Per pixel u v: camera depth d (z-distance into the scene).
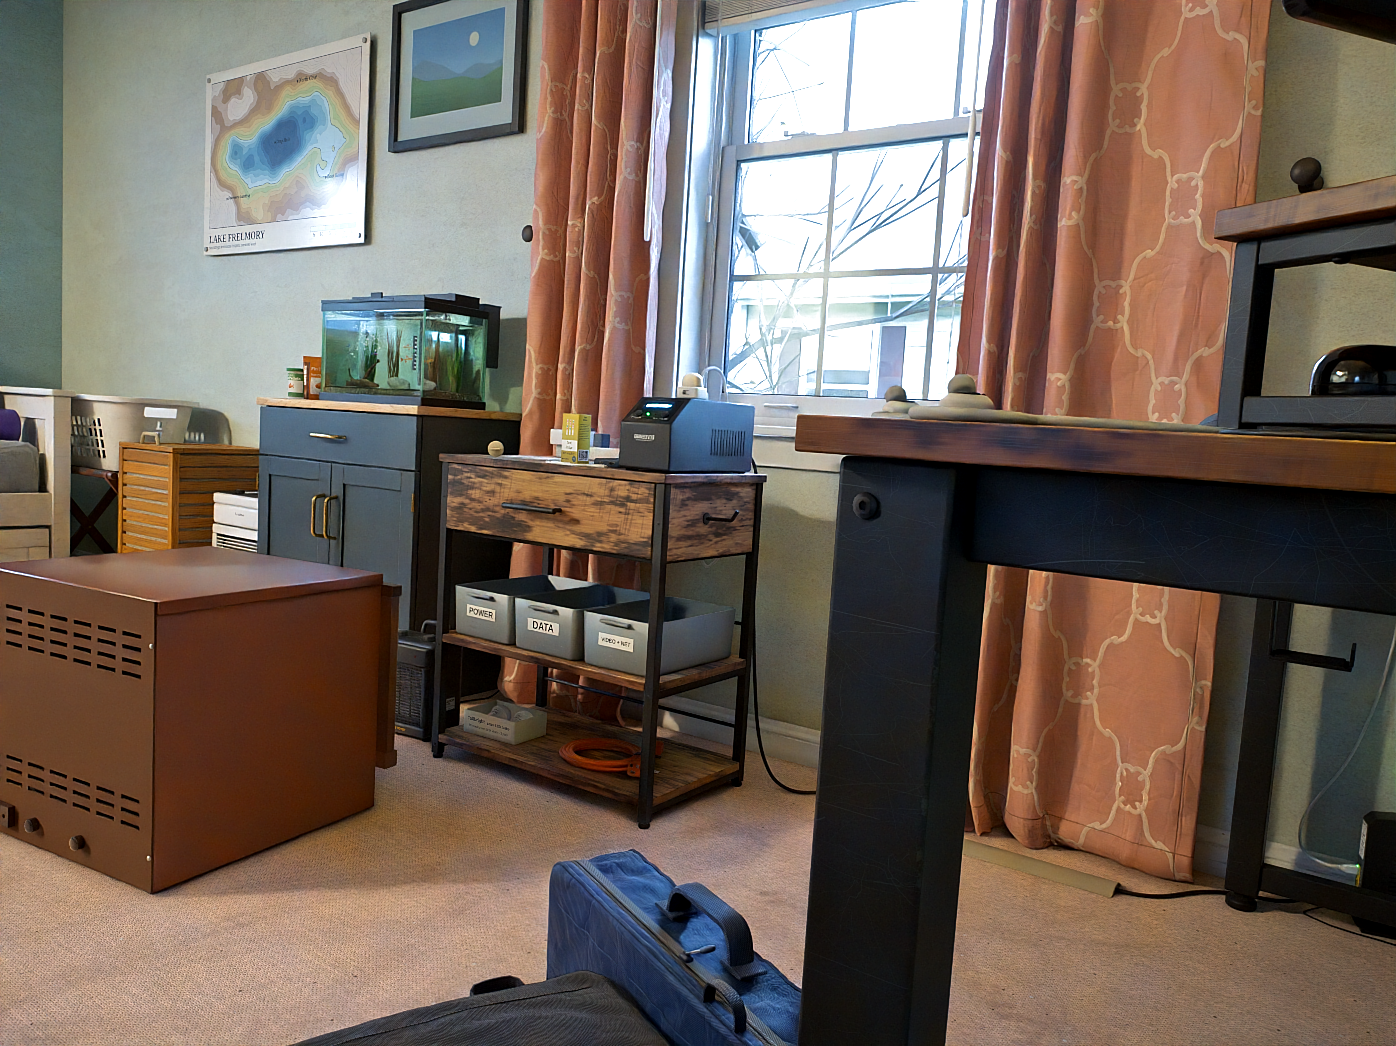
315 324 3.329
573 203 2.467
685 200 2.467
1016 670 2.009
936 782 0.412
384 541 2.608
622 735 2.292
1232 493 0.357
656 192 2.398
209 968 1.348
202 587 1.620
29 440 3.524
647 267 2.459
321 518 2.743
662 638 1.925
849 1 2.224
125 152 3.970
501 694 2.777
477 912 1.546
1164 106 1.776
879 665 0.415
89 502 4.251
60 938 1.399
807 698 2.340
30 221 4.188
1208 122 1.716
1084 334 1.840
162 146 3.815
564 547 2.020
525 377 2.591
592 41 2.438
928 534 0.400
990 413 0.372
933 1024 0.440
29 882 1.552
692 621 2.000
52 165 4.232
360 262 3.186
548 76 2.508
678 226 2.472
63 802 1.620
